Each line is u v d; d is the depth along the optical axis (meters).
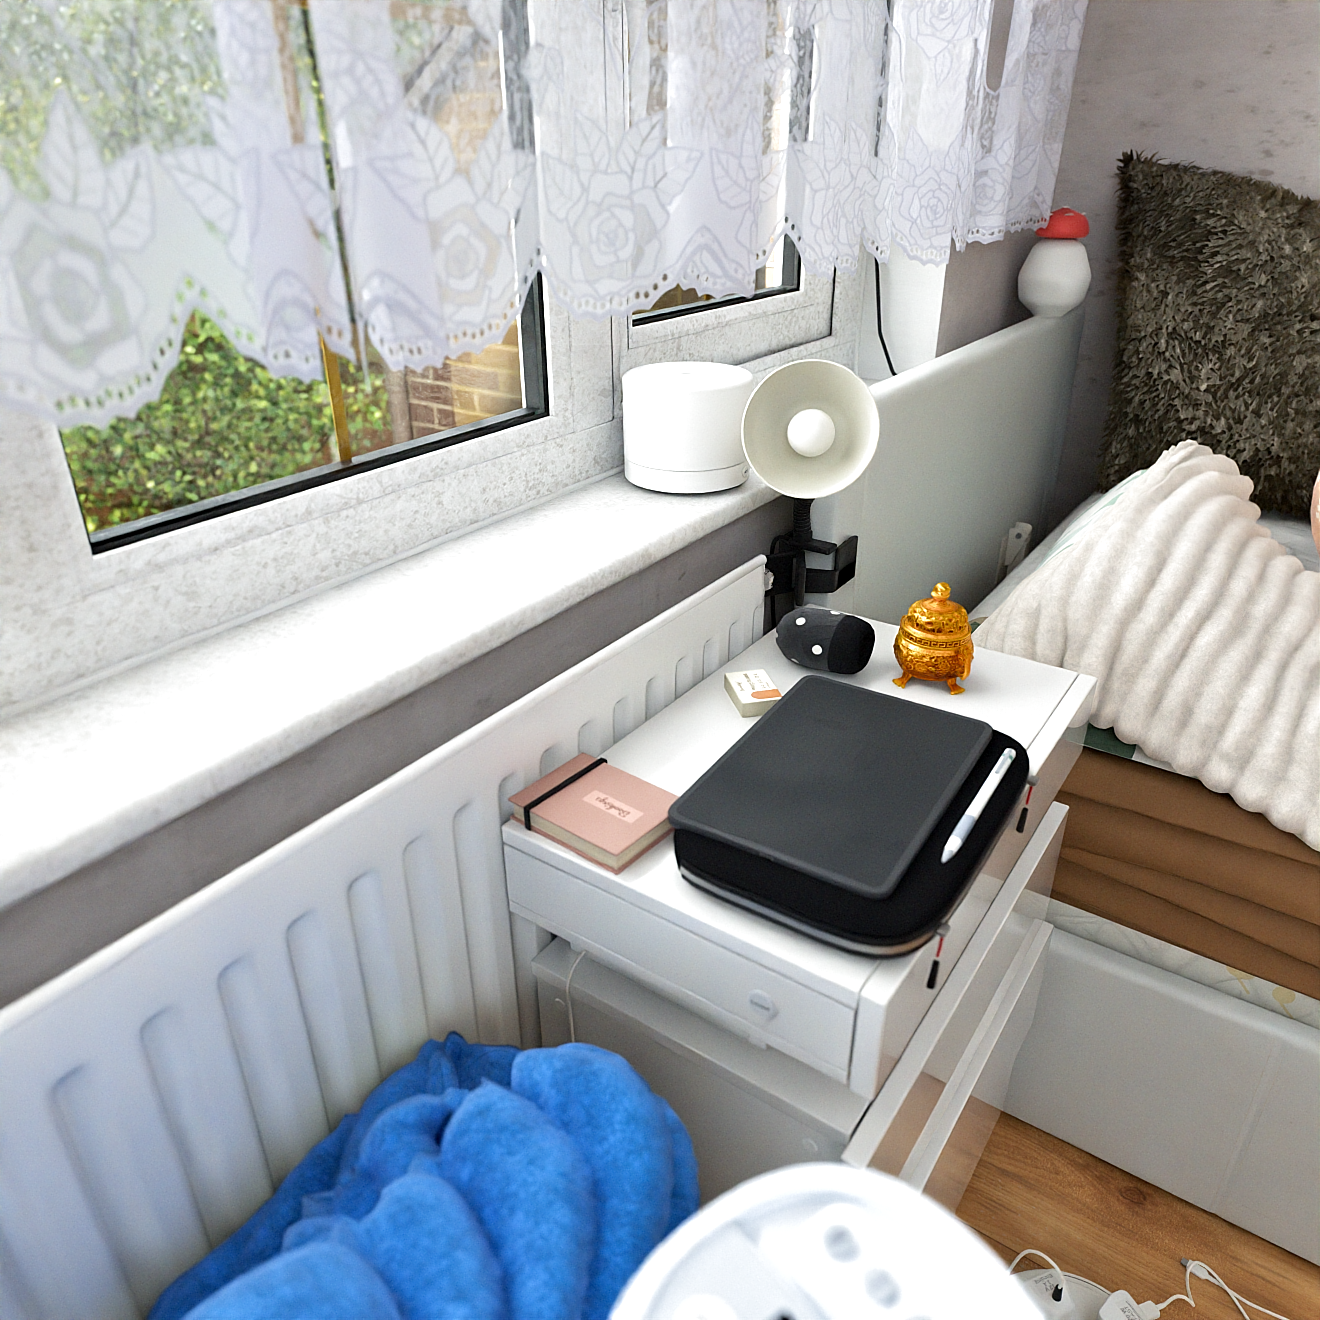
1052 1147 1.292
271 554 0.803
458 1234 0.520
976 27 1.177
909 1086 0.748
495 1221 0.547
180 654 0.743
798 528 1.119
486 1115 0.578
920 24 1.089
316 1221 0.561
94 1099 0.556
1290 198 1.551
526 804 0.772
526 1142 0.569
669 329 1.214
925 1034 0.790
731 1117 0.787
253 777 0.685
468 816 0.762
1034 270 1.643
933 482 1.362
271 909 0.617
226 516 0.779
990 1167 1.267
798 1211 0.332
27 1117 0.518
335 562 0.857
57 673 0.687
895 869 0.673
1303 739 0.998
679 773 0.843
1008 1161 1.274
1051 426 1.809
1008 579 1.471
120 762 0.614
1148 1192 1.236
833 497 1.124
